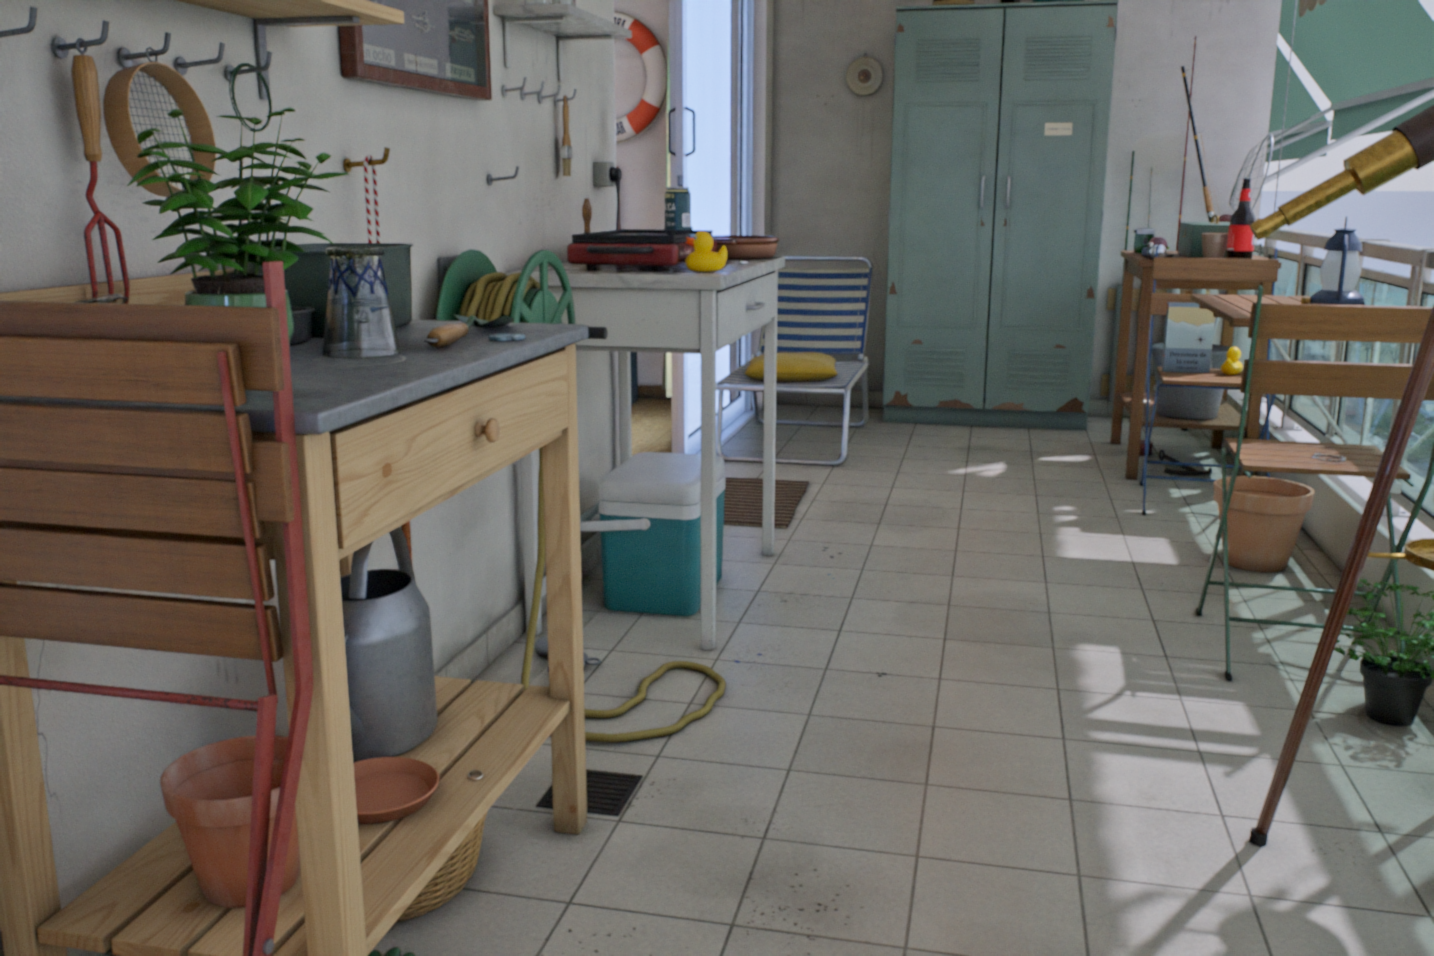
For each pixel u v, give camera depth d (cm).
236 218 125.1
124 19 152.3
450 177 244.7
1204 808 211.9
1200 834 203.3
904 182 530.7
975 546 366.9
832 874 191.2
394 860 150.1
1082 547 366.1
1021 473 461.3
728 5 511.6
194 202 120.1
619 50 589.3
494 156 265.3
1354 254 304.1
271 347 109.5
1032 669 273.0
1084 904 183.4
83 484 116.5
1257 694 259.8
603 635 293.3
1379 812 210.6
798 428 547.0
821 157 579.6
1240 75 532.6
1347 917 180.2
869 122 571.2
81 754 151.7
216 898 139.9
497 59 264.1
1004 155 519.4
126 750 159.8
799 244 591.0
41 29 139.3
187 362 109.7
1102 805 212.8
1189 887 187.9
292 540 115.0
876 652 282.9
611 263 275.7
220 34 171.0
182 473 114.4
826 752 232.6
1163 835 203.0
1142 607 313.7
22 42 136.8
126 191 154.3
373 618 172.4
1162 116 543.1
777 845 199.7
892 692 260.4
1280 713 250.4
